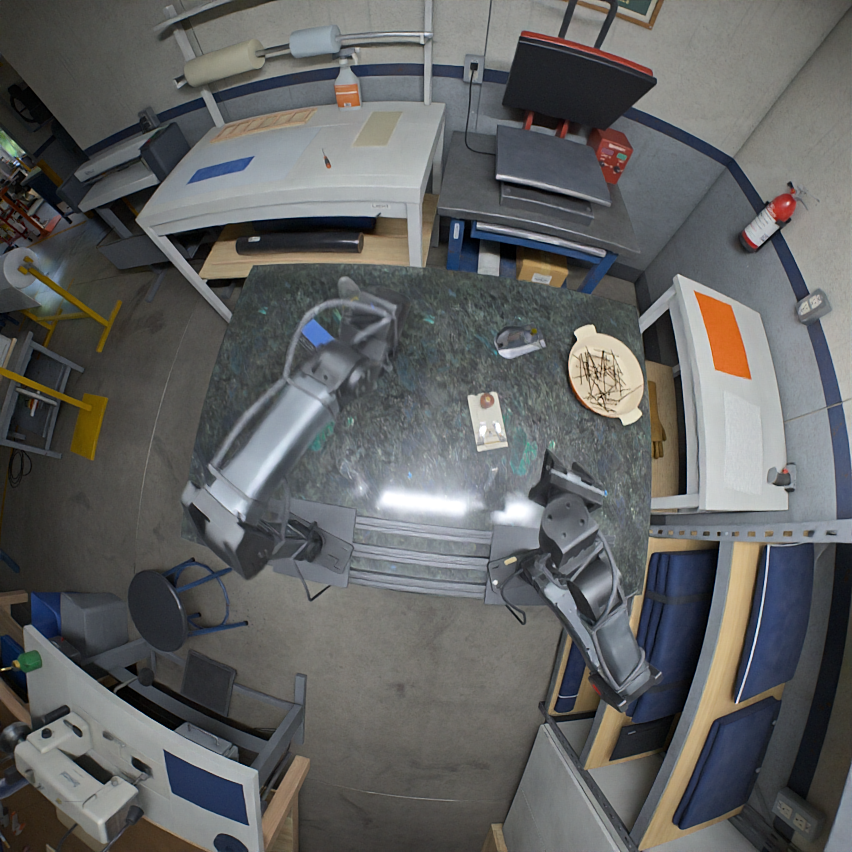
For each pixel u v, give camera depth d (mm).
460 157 1007
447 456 795
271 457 321
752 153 622
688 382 778
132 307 1752
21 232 2028
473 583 711
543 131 998
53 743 304
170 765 457
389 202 839
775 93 396
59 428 1516
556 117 836
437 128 868
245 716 1146
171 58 560
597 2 403
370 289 415
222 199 789
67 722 390
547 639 1304
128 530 1377
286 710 1178
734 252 883
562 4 445
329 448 797
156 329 1695
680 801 324
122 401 1571
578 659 1151
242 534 278
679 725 432
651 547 893
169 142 801
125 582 1295
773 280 697
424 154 816
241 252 1263
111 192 881
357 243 1222
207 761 484
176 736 516
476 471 787
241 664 1235
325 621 1321
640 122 797
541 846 575
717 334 747
